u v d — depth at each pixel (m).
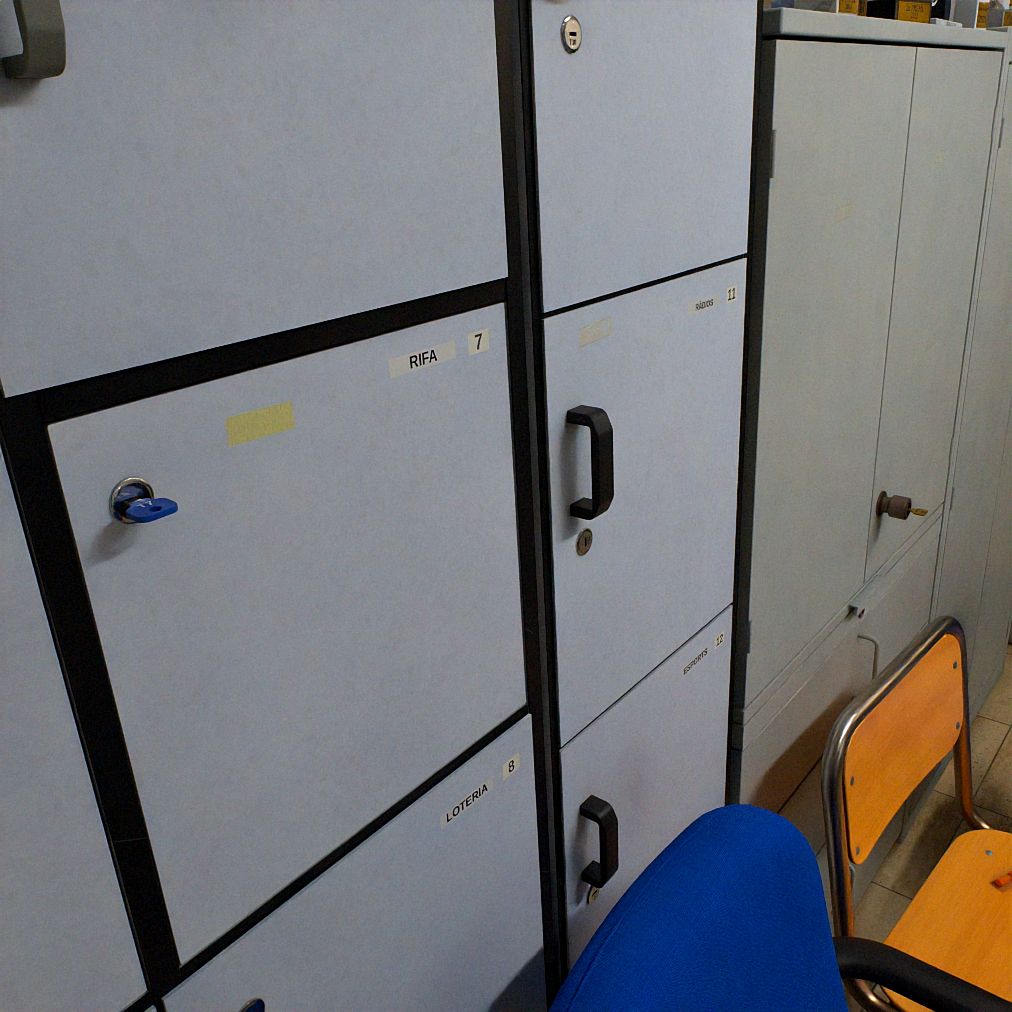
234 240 0.484
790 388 1.064
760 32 0.867
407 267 0.581
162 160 0.445
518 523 0.731
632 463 0.838
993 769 2.230
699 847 0.820
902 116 1.163
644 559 0.891
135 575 0.484
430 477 0.643
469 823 0.754
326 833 0.634
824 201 1.033
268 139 0.487
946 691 1.384
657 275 0.808
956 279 1.487
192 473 0.498
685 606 0.981
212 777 0.549
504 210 0.639
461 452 0.663
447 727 0.714
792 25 0.882
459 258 0.615
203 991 0.570
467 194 0.608
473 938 0.793
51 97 0.402
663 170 0.782
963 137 1.369
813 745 1.398
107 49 0.416
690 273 0.859
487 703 0.749
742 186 0.893
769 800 1.294
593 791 0.906
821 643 1.334
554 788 0.853
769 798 1.292
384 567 0.626
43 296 0.416
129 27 0.421
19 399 0.420
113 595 0.477
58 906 0.488
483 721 0.749
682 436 0.901
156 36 0.431
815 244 1.037
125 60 0.423
